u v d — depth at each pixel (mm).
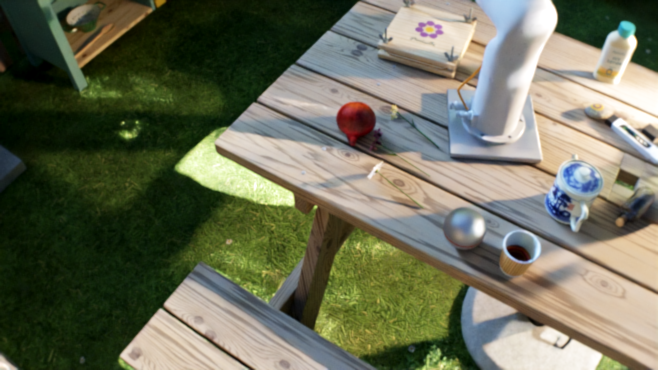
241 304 1215
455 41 1224
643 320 860
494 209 1003
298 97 1191
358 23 1337
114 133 2137
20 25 2191
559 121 1129
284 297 1260
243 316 1198
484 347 1524
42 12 1964
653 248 939
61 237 1855
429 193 1030
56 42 2082
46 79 2344
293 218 1871
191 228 1861
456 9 1363
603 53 1147
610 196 1011
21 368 1575
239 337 1169
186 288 1242
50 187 1989
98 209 1921
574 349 1499
